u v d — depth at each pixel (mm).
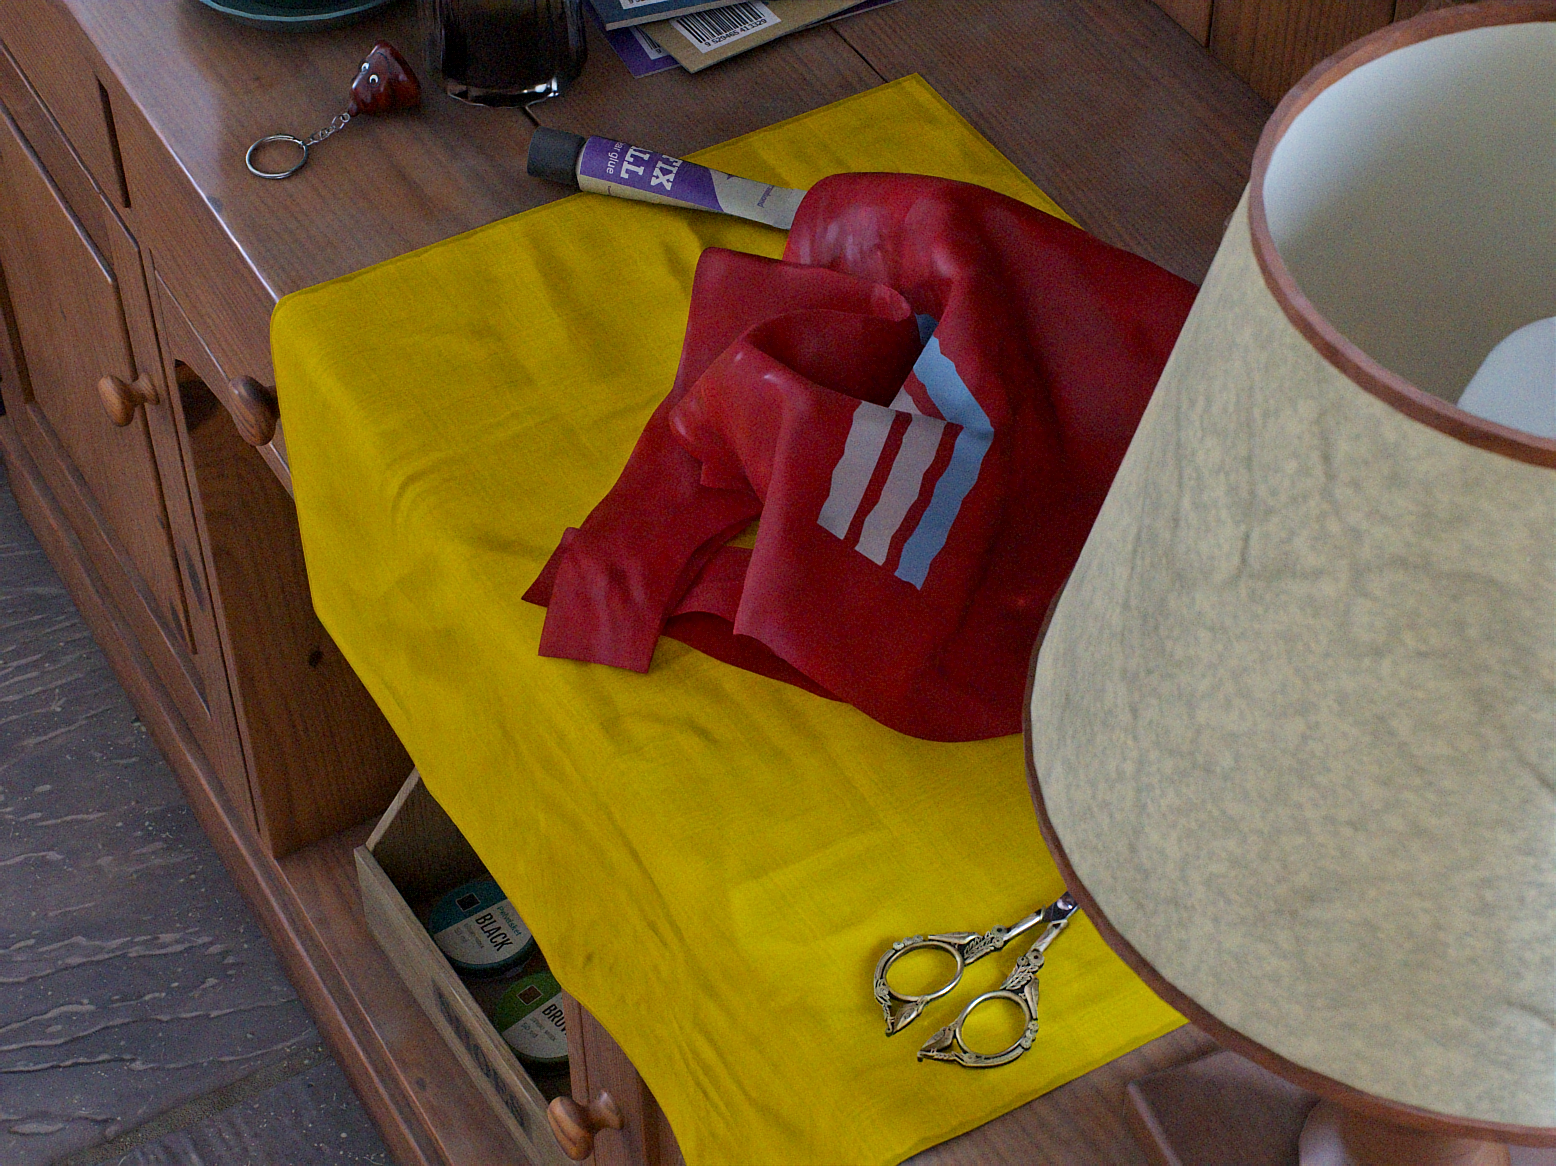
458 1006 1973
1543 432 778
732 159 1477
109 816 2323
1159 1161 1061
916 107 1504
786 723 1224
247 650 2010
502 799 1346
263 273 1424
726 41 1533
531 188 1465
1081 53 1534
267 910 2180
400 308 1404
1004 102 1507
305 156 1478
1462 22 812
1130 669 819
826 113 1501
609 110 1506
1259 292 749
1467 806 750
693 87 1518
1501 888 758
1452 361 954
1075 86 1515
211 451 1886
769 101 1510
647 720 1225
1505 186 879
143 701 2336
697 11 1544
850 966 1140
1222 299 774
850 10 1559
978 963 1141
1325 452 733
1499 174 874
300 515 1491
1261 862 790
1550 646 721
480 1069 1990
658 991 1246
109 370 2031
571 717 1230
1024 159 1476
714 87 1518
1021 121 1496
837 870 1172
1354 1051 798
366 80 1488
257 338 1588
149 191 1688
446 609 1309
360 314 1401
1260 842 788
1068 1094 1101
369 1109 2107
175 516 1996
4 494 2570
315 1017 2166
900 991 1133
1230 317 766
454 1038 2018
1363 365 714
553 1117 1515
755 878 1167
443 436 1344
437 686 1372
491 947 2064
